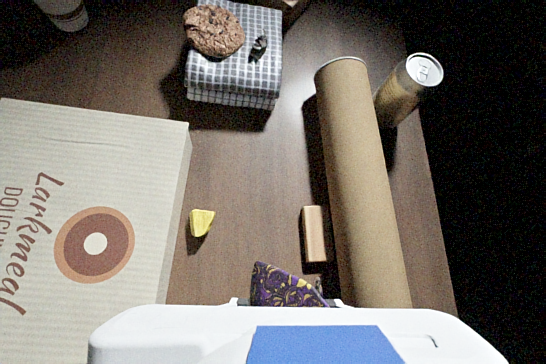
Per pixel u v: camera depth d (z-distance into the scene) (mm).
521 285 1229
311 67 524
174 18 520
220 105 476
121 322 147
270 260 410
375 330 82
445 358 119
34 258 312
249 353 72
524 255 1274
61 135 358
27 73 452
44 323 295
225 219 420
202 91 443
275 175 450
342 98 414
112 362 119
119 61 479
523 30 804
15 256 311
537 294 1225
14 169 338
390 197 382
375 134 402
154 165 361
